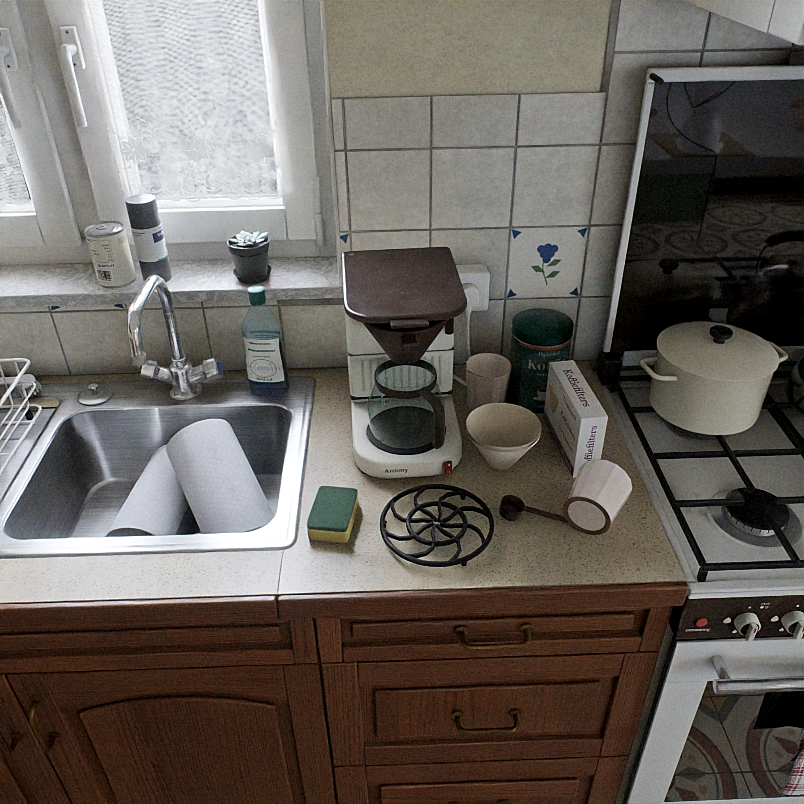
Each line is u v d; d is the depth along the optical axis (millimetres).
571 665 1212
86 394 1485
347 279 1204
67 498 1421
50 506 1354
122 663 1175
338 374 1550
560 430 1313
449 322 1279
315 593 1075
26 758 1319
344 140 1302
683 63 1245
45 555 1138
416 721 1293
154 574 1107
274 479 1539
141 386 1520
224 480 1275
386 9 1190
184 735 1297
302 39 1312
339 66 1236
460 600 1072
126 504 1319
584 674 1227
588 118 1291
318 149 1442
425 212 1379
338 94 1261
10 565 1126
